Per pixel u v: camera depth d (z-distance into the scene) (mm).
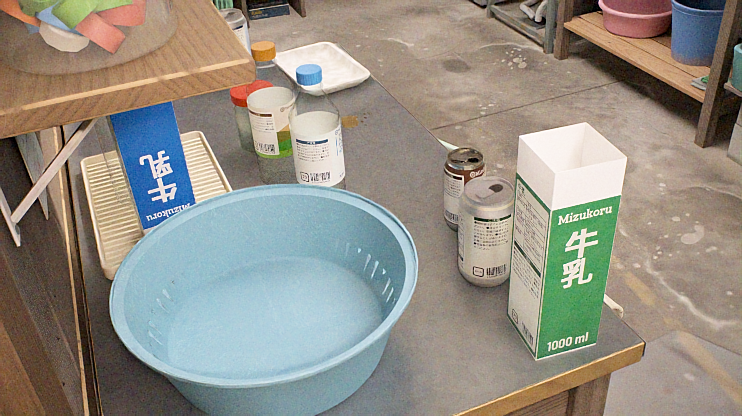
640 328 1914
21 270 590
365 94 1294
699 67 2758
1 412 485
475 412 720
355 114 1234
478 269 837
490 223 796
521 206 711
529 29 3447
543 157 705
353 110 1246
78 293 882
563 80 3134
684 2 2809
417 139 1153
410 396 732
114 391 760
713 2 2794
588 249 690
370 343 650
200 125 1234
